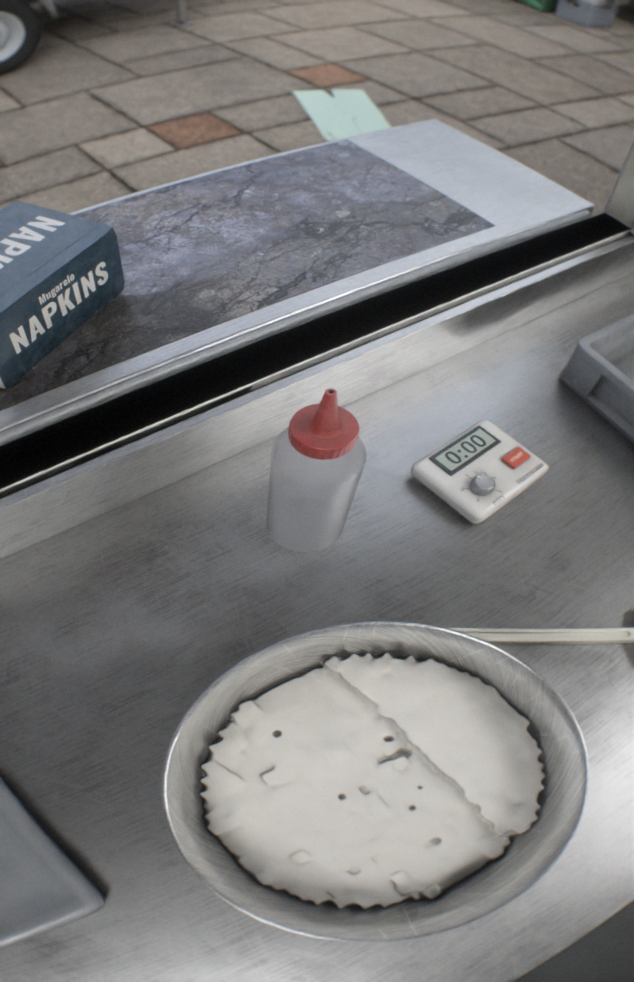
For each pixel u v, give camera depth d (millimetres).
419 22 3993
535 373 747
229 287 685
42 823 442
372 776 426
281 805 411
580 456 676
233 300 673
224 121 2868
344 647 476
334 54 3467
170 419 590
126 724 502
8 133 2820
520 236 760
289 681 475
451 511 635
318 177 821
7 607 564
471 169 852
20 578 583
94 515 620
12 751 481
